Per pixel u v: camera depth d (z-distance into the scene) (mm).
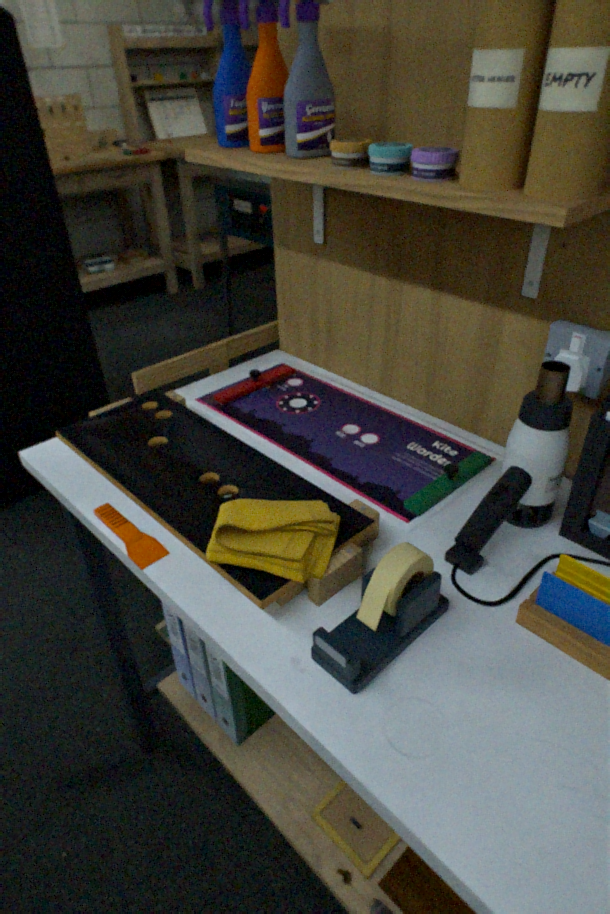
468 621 725
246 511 767
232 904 1270
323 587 735
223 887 1295
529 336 921
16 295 2074
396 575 652
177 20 4224
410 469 983
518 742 600
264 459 927
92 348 2343
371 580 666
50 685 1708
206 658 1227
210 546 743
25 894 1295
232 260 5044
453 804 553
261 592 702
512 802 554
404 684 656
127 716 1624
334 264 1153
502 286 919
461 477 939
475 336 990
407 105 912
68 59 3859
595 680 656
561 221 622
